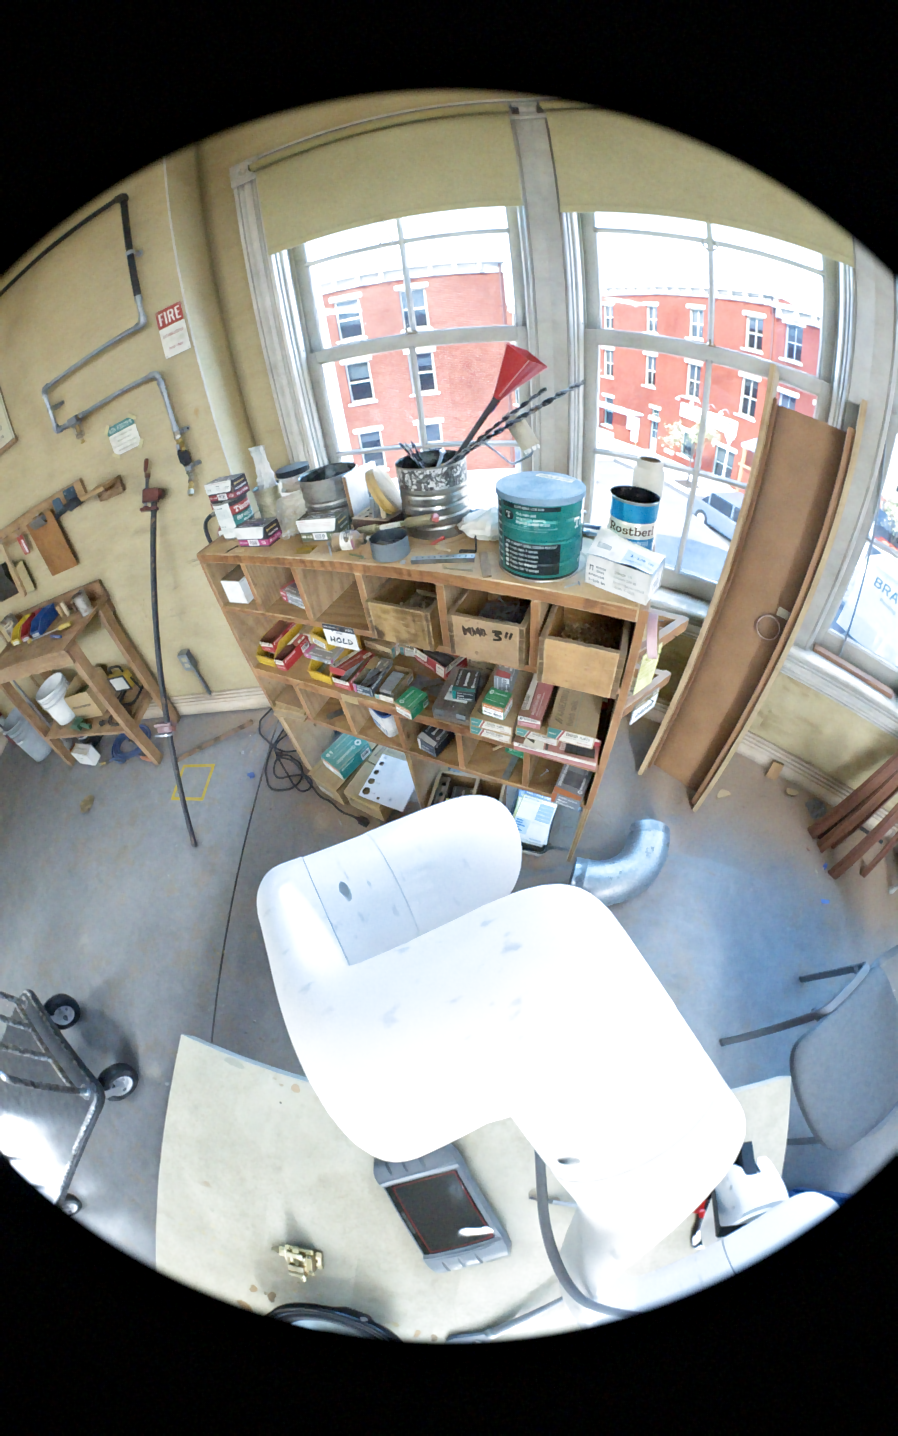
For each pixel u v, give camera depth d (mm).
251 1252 223
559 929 141
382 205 652
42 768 2097
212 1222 254
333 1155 382
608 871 1325
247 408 1328
